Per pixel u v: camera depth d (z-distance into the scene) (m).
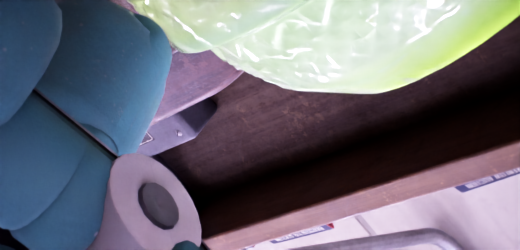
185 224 0.129
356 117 0.993
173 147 1.147
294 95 1.013
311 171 1.038
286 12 0.221
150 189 0.127
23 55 0.117
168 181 0.131
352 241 1.269
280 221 1.012
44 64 0.119
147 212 0.124
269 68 0.246
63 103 0.165
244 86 1.038
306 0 0.219
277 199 1.040
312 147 1.046
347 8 0.223
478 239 1.364
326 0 0.222
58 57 0.169
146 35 0.179
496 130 0.852
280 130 1.052
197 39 0.238
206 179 1.155
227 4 0.224
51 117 0.122
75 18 0.175
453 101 0.927
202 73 0.601
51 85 0.166
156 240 0.124
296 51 0.234
